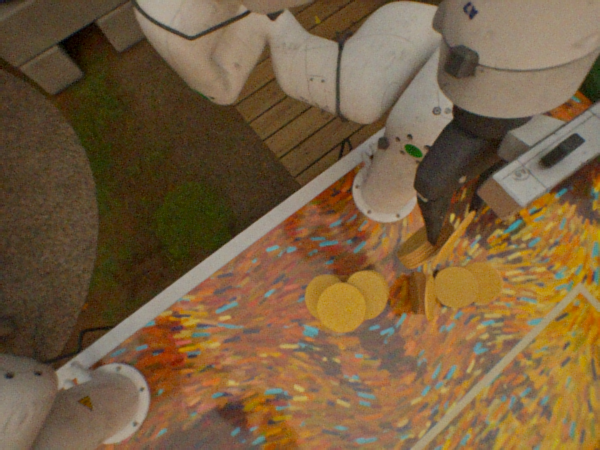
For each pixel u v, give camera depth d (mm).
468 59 151
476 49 152
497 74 154
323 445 542
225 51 411
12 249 1431
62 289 1397
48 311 1378
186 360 568
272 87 1610
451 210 627
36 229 1451
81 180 1500
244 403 555
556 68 146
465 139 208
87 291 1400
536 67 146
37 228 1452
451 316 586
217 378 563
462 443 544
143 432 544
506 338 579
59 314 1376
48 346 1349
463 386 562
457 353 573
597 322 585
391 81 383
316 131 1572
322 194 632
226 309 587
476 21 143
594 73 839
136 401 537
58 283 1402
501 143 206
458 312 588
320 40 413
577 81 158
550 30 131
